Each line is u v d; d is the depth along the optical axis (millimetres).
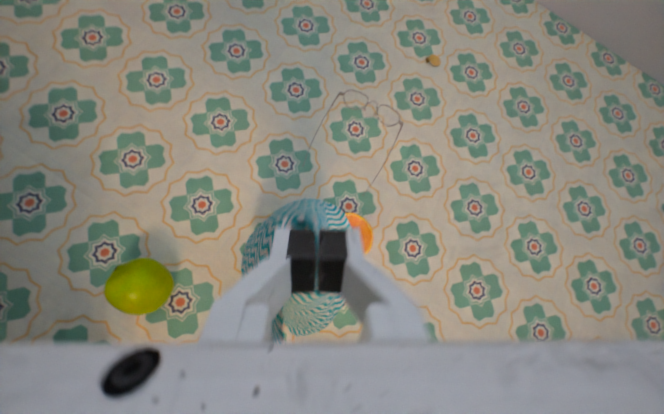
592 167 501
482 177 461
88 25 418
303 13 482
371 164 436
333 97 453
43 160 366
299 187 410
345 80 464
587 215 475
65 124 381
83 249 350
